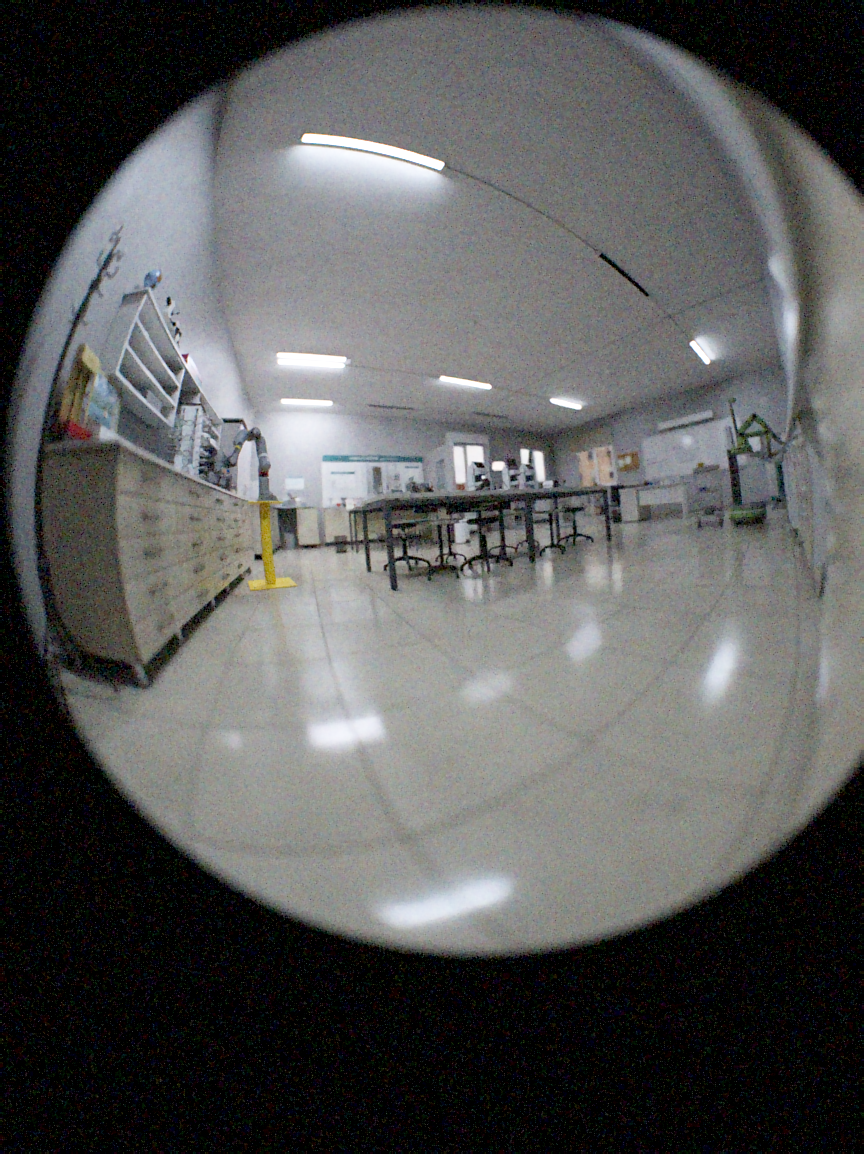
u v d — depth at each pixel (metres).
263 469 2.247
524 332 4.130
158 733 0.207
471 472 3.302
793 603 0.717
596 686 0.726
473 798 0.351
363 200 1.617
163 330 0.930
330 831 0.204
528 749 0.499
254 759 0.332
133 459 0.536
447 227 2.110
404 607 1.747
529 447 10.045
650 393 6.751
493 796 0.355
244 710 0.510
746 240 1.564
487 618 1.488
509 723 0.614
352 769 0.408
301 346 3.666
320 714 0.605
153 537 0.668
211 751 0.280
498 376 5.674
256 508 3.725
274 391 4.866
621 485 6.796
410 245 2.284
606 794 0.305
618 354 4.794
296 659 0.931
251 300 2.392
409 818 0.285
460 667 0.965
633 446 7.925
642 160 1.138
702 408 6.066
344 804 0.291
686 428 6.393
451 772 0.434
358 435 6.982
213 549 1.446
